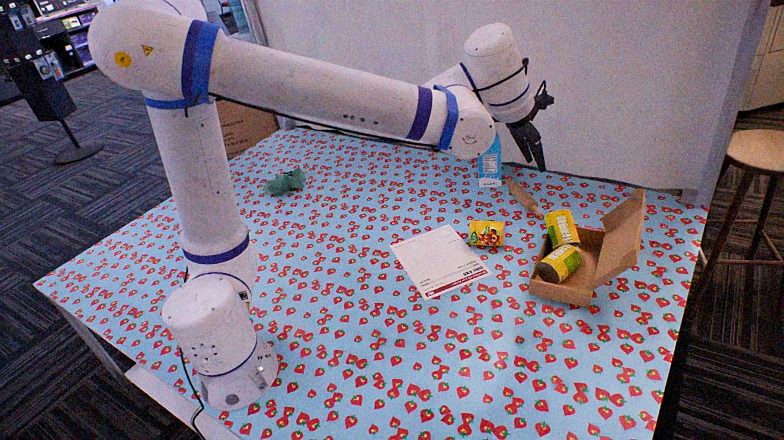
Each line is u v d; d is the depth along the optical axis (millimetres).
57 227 3587
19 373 2414
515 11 1493
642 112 1449
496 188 1697
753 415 1701
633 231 1192
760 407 1720
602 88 1474
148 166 4234
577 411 986
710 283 2218
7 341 2625
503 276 1337
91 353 2454
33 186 4265
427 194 1733
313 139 2264
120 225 3468
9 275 3156
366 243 1552
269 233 1682
